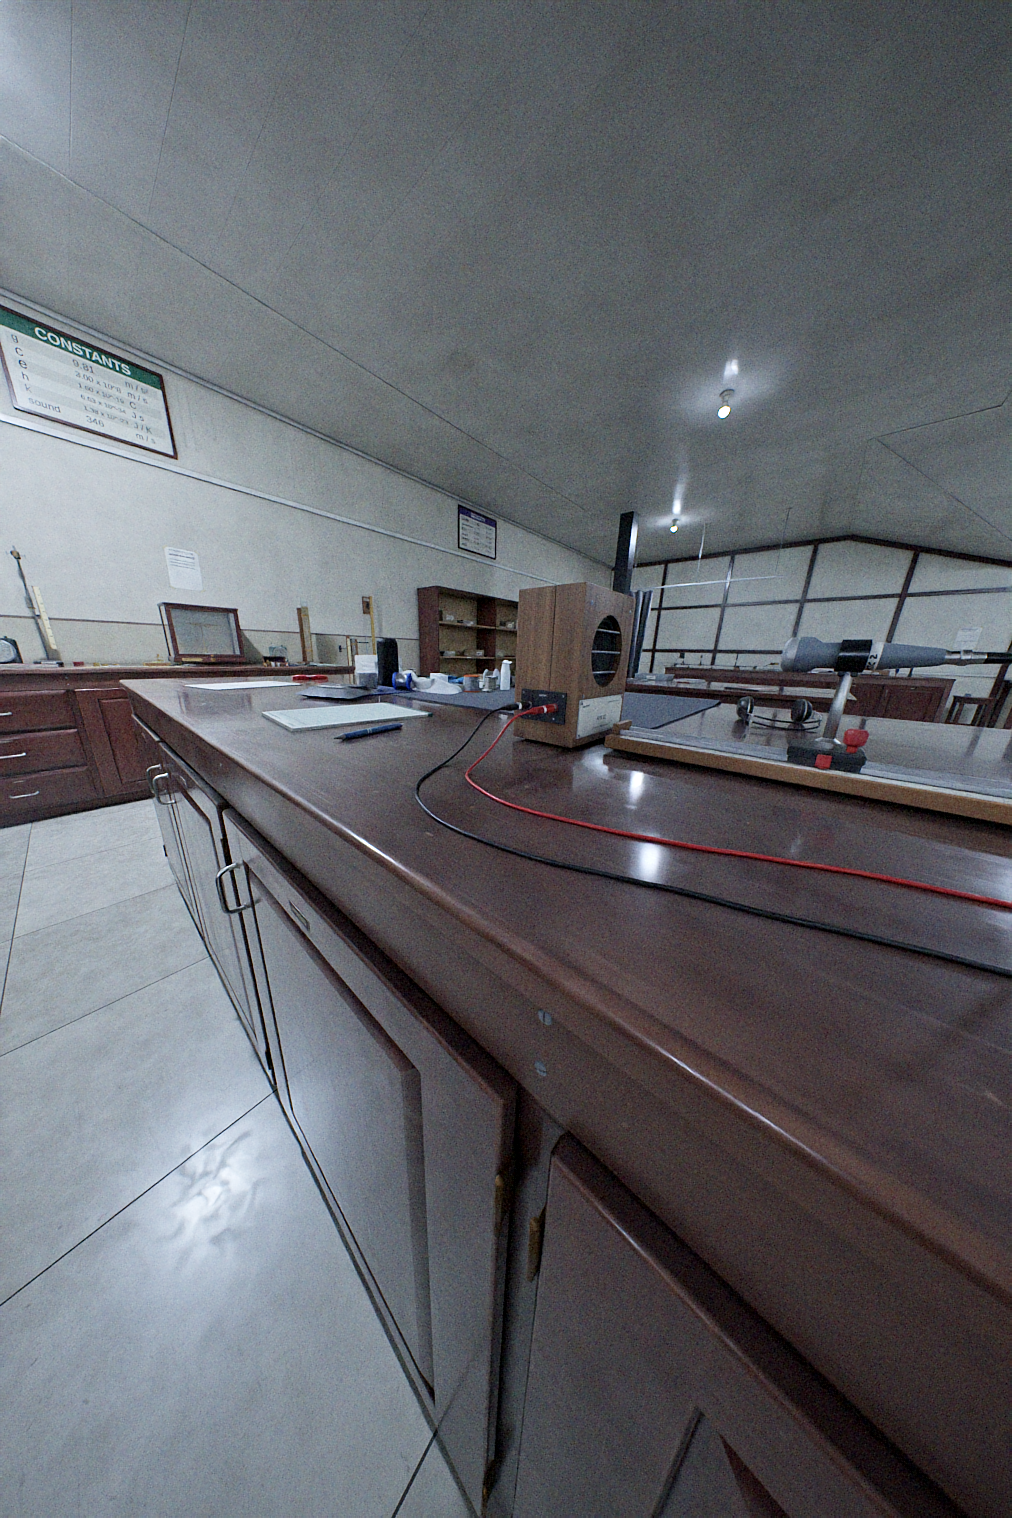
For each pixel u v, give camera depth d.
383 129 1.432
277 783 0.375
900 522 4.793
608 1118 0.178
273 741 0.538
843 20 1.162
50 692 2.069
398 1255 0.413
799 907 0.205
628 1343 0.180
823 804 0.354
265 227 1.776
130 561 2.728
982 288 1.972
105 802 2.371
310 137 1.460
